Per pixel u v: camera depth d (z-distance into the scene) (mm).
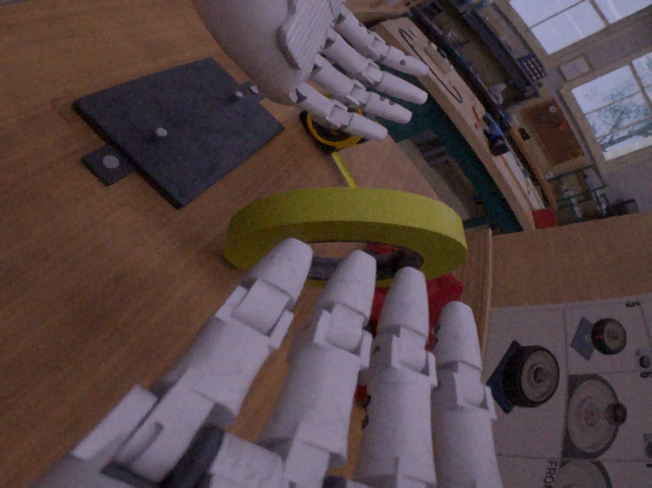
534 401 208
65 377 123
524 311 310
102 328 145
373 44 176
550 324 273
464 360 69
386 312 85
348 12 156
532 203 1154
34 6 200
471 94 1413
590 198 2844
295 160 292
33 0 202
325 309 79
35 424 104
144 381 142
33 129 168
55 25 205
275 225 133
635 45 1806
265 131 269
